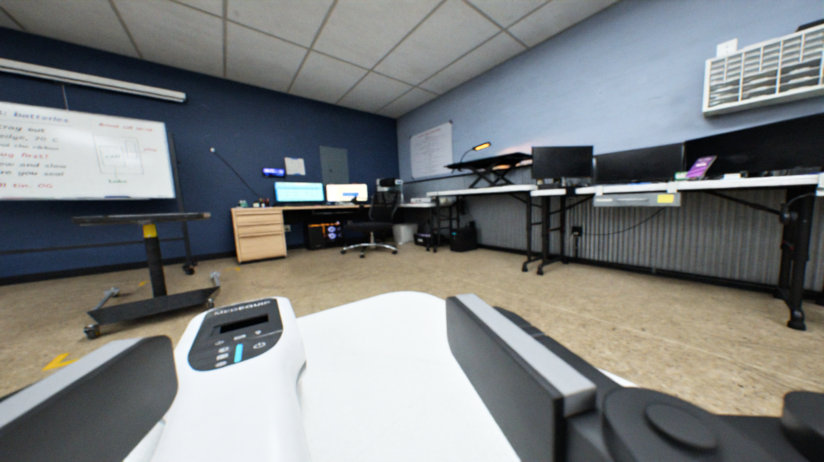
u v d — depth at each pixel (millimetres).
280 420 89
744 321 1093
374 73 2678
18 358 954
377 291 1588
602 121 1935
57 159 1779
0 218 1904
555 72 2160
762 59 1258
